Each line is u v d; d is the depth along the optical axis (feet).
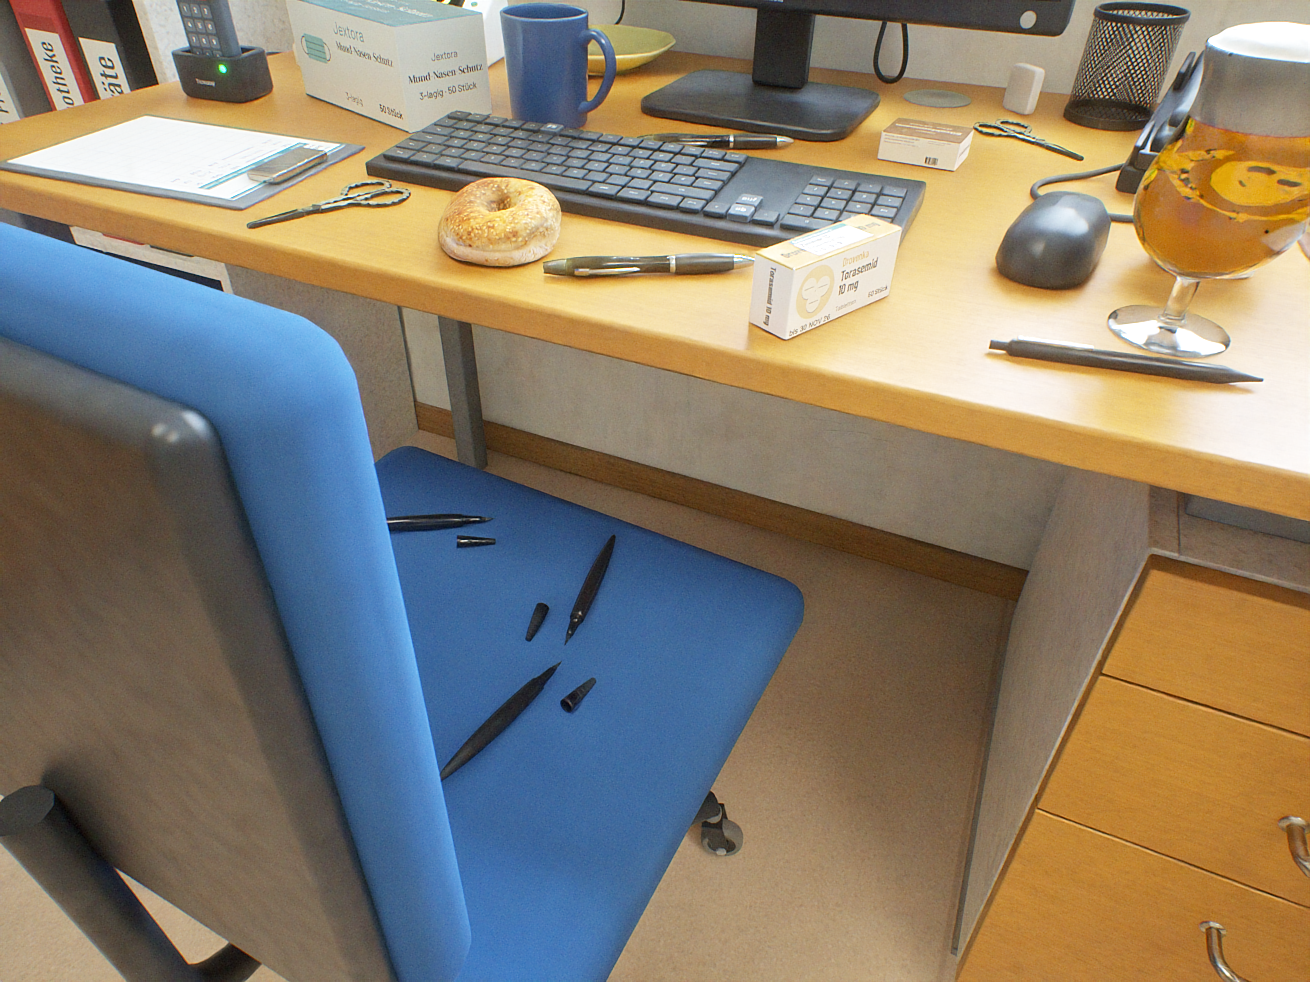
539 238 2.013
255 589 0.778
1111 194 2.454
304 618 0.835
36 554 0.879
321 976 1.235
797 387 1.712
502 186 2.108
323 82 2.973
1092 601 2.343
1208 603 1.834
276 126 2.796
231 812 1.035
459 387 5.020
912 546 4.725
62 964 3.162
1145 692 2.017
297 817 0.951
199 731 0.938
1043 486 4.277
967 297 1.931
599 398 5.100
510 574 2.502
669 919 3.301
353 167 2.517
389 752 0.995
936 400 1.611
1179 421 1.550
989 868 2.825
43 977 3.129
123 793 1.207
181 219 2.180
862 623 4.512
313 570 0.806
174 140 2.612
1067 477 3.690
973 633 4.475
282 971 1.323
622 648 2.291
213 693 0.862
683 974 3.151
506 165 2.393
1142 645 1.951
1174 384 1.650
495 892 1.777
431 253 2.061
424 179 2.399
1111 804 2.243
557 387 5.184
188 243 2.191
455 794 1.948
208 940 3.224
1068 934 2.584
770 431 4.742
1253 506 1.490
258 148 2.581
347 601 0.850
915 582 4.761
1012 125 2.972
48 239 0.866
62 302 0.766
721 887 3.401
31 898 3.343
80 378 0.713
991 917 2.686
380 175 2.449
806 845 3.545
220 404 0.703
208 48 2.926
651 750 2.046
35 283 0.787
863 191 2.248
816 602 4.625
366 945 1.141
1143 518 2.020
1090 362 1.685
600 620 2.368
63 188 2.316
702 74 3.301
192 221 2.172
